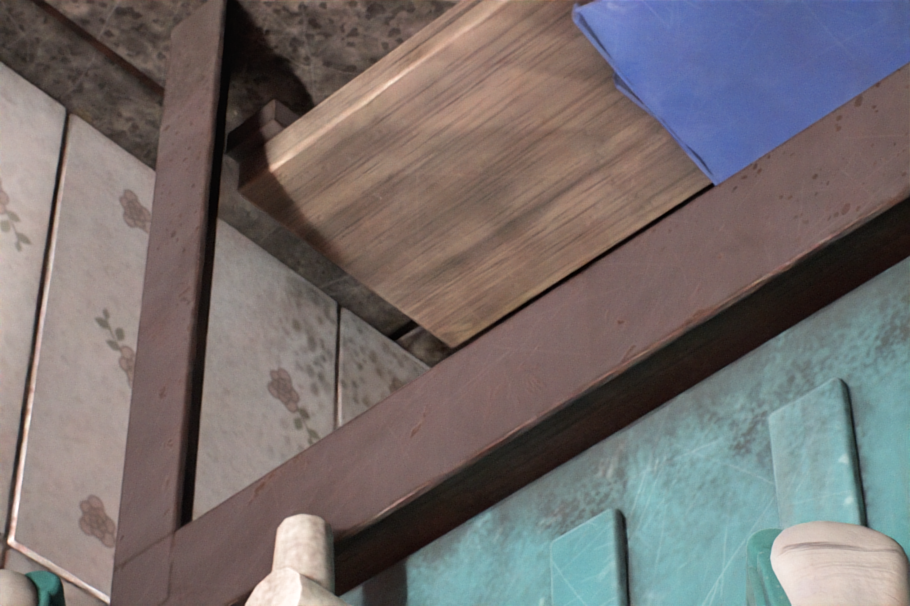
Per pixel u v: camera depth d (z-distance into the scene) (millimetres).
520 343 748
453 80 958
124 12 1024
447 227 1012
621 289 727
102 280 1019
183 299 904
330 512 771
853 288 709
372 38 1035
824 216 680
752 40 925
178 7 1023
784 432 683
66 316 991
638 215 1008
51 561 915
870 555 216
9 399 942
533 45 947
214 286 1075
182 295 906
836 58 934
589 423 748
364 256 1023
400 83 959
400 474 756
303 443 1068
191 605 798
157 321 909
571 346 729
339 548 788
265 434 1051
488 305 1044
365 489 764
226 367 1053
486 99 965
